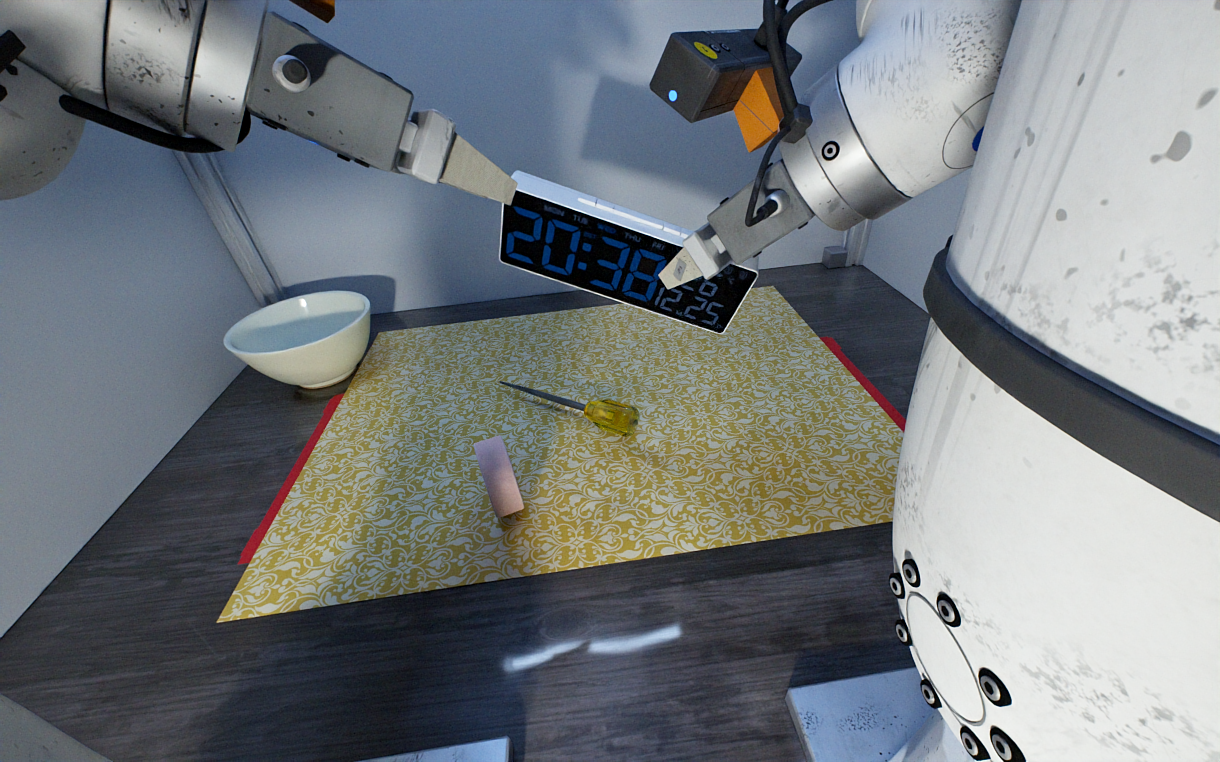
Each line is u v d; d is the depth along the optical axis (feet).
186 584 1.344
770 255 2.709
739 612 1.177
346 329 1.917
